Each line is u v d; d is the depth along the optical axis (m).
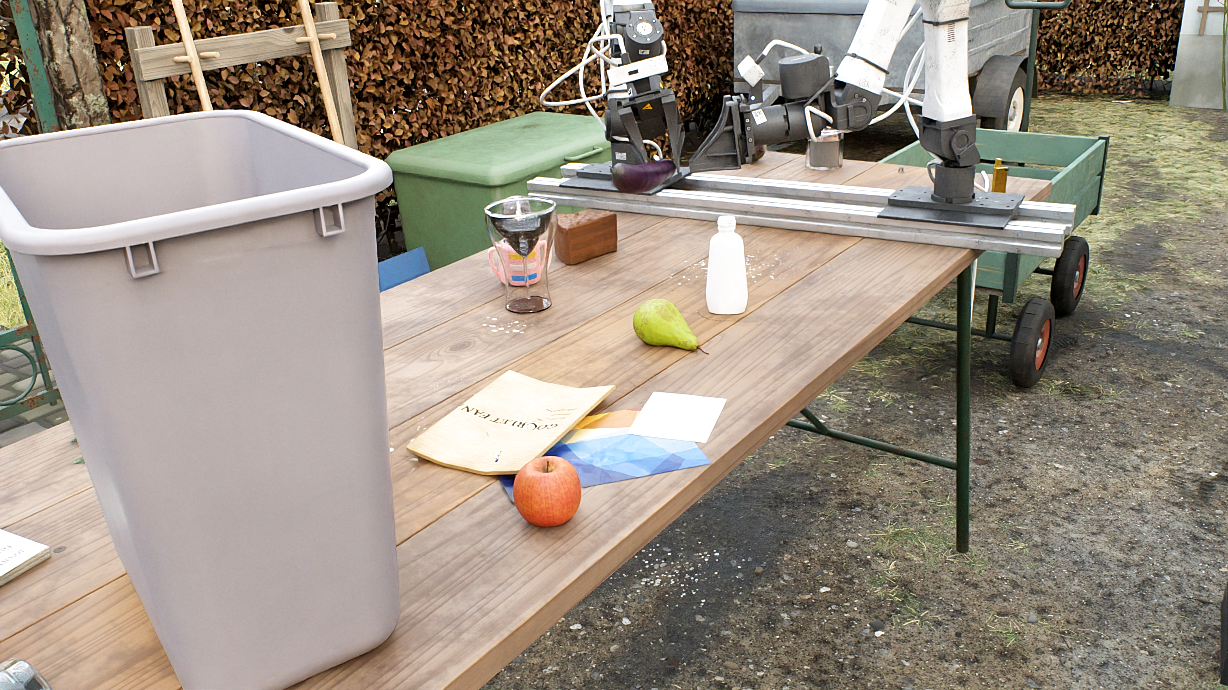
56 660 0.826
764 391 1.212
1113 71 6.823
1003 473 2.469
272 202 0.620
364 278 0.690
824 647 1.932
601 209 1.960
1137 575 2.087
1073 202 3.052
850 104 1.558
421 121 3.843
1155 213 4.301
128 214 0.893
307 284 0.663
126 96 3.002
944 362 3.058
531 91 4.468
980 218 1.640
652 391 1.226
